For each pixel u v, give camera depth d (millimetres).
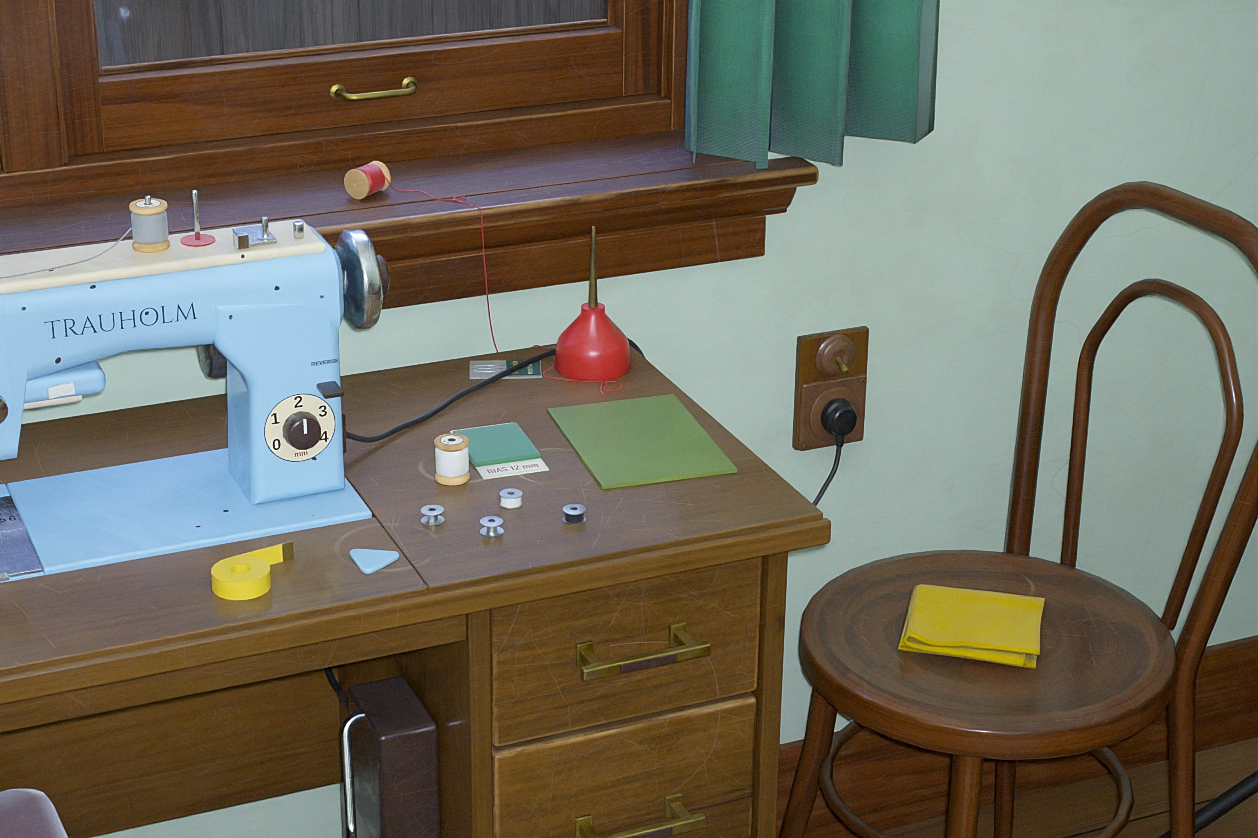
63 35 2321
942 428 2758
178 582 1912
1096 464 2878
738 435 2642
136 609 1869
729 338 2587
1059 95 2645
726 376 2605
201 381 2348
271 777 2439
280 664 1915
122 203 2348
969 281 2692
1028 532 2648
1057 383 2804
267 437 2008
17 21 2267
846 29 2341
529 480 2100
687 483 2099
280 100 2439
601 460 2132
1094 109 2672
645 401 2258
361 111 2481
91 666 1805
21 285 1882
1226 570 2388
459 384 2301
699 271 2538
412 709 2117
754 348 2606
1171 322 2841
